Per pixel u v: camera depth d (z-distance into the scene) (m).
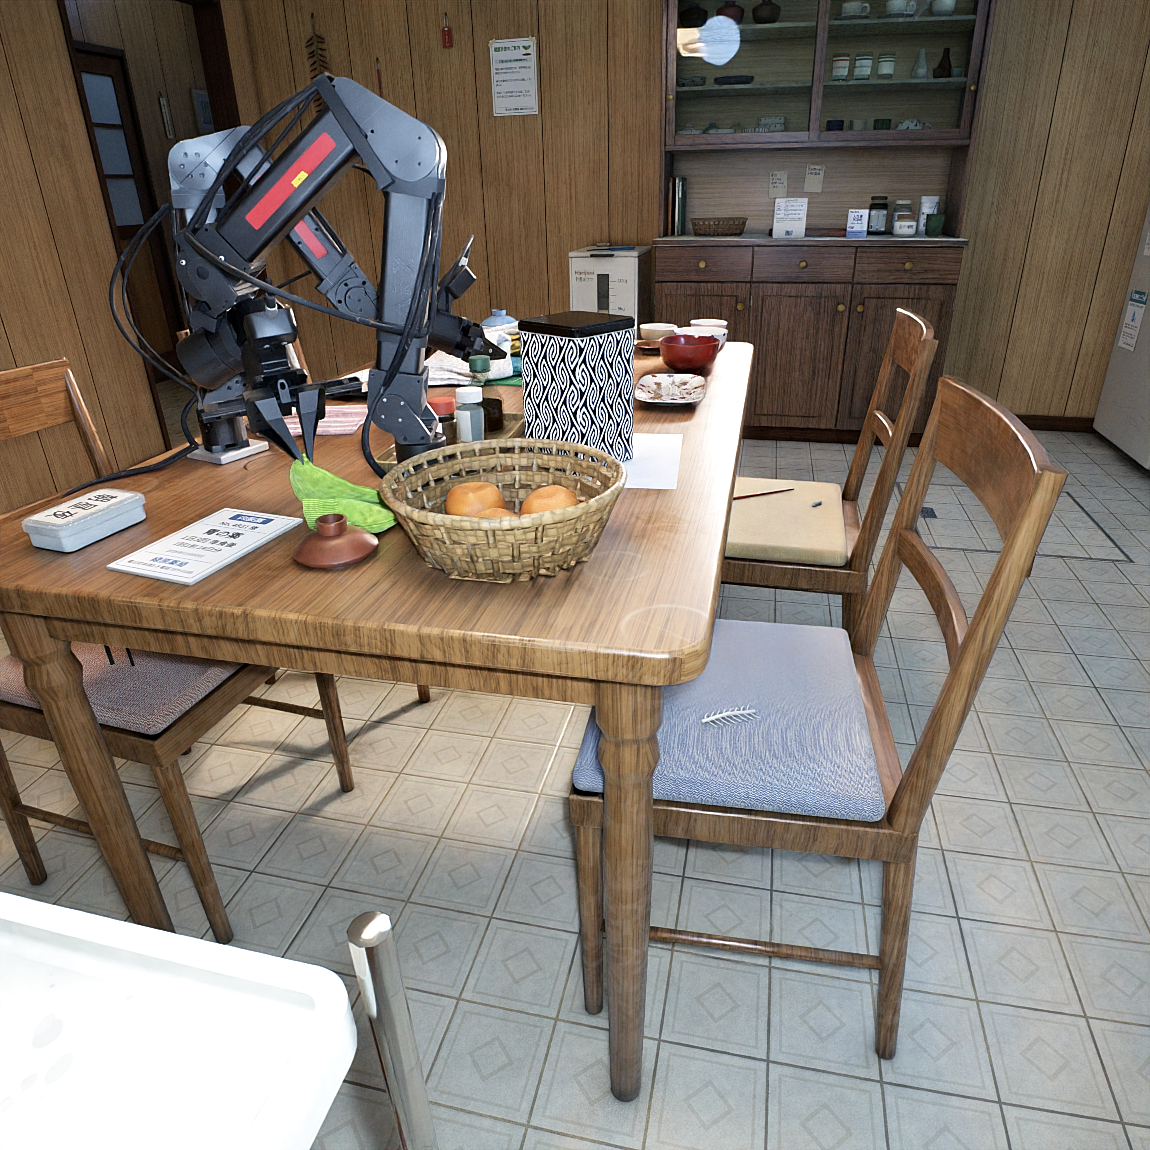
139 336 1.049
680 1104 0.990
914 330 1.459
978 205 3.356
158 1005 0.327
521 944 1.216
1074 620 2.075
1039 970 1.145
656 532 0.828
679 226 3.485
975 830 1.406
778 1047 1.055
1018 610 2.131
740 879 1.322
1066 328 3.487
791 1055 1.044
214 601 0.708
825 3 2.900
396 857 1.384
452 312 4.107
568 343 0.921
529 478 0.880
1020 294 3.471
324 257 1.053
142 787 1.559
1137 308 3.188
